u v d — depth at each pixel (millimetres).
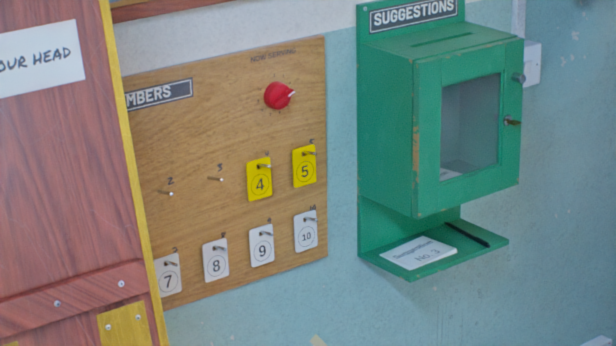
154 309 1554
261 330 2204
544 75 2493
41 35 1434
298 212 2159
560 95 2543
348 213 2256
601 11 2554
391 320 2411
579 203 2688
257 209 2099
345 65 2152
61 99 1457
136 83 1879
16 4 1412
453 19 2269
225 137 2014
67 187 1470
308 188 2157
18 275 1439
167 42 1912
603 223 2768
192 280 2054
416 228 2363
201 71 1948
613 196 2763
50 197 1458
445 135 2341
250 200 2069
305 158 2121
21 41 1419
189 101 1950
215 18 1955
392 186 2164
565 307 2767
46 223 1457
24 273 1444
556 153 2587
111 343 1519
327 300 2286
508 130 2213
